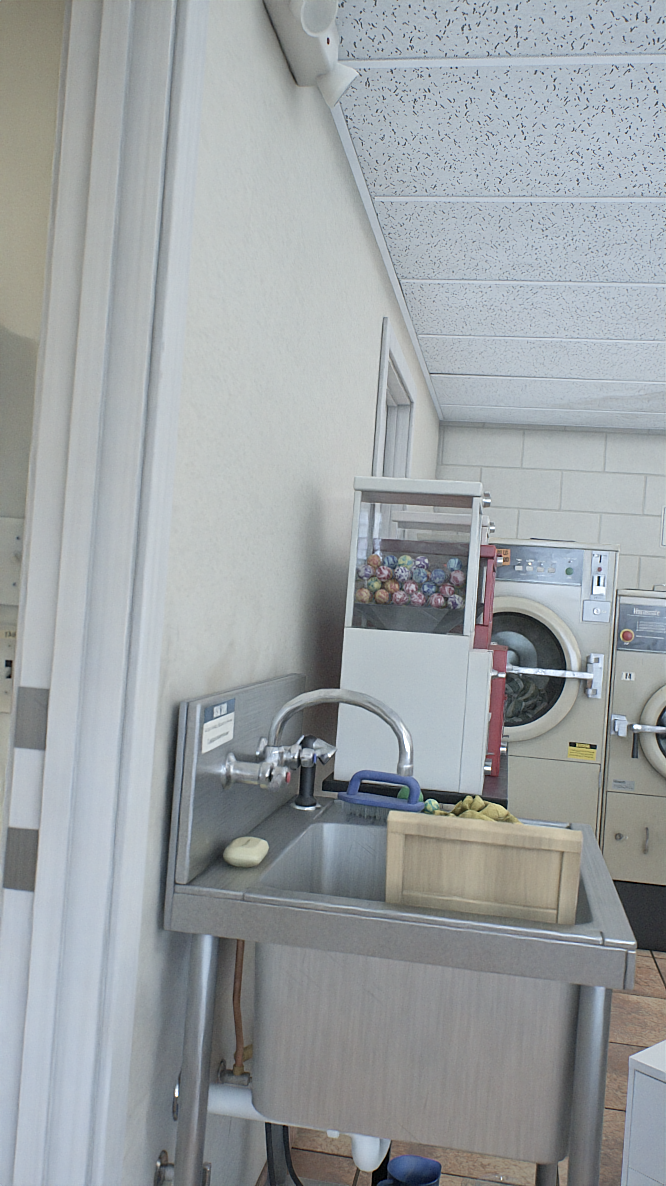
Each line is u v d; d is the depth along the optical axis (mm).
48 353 1171
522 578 3994
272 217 1660
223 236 1408
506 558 4006
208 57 1293
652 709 4005
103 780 1148
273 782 1370
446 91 1949
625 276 2908
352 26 1756
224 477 1494
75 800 1153
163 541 1203
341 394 2397
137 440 1151
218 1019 1678
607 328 3412
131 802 1159
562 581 3968
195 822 1332
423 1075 1296
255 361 1619
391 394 3644
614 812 4071
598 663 3936
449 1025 1289
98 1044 1154
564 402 4639
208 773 1376
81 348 1153
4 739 1329
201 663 1446
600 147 2124
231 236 1444
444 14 1700
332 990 1314
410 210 2545
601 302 3143
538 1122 1272
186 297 1223
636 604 4075
